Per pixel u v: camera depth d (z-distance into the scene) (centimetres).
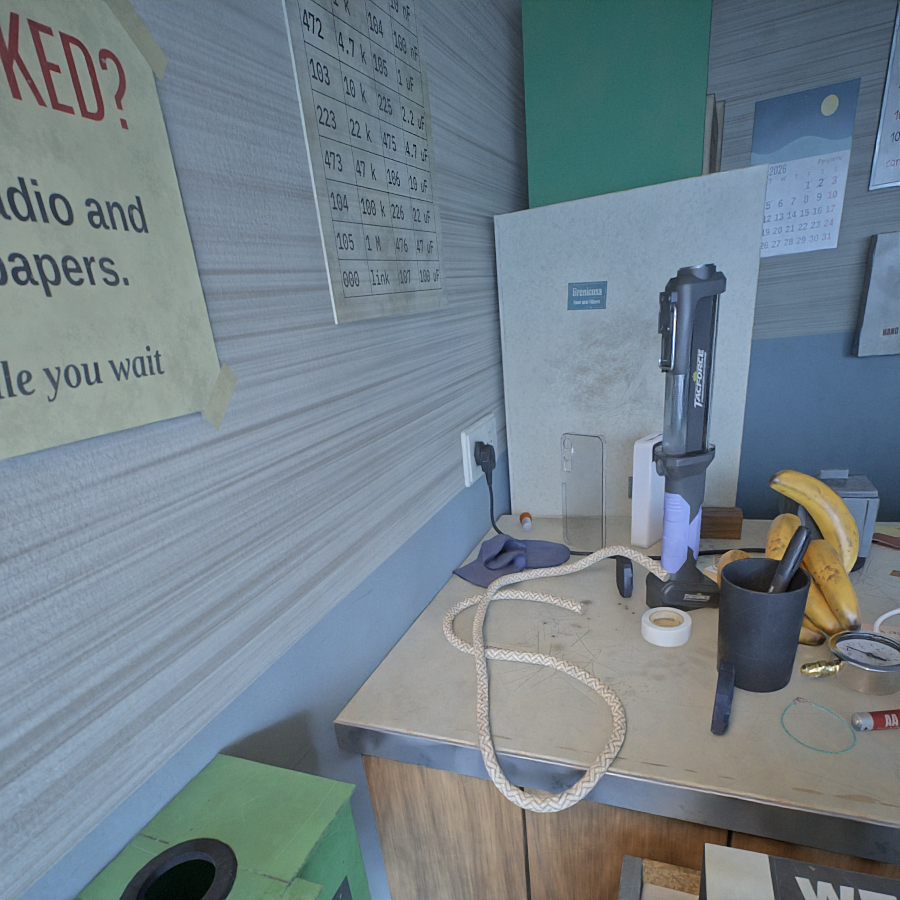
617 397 95.4
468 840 65.2
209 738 44.9
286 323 50.2
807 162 190.1
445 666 66.9
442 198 77.9
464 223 85.5
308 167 51.6
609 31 86.5
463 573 87.8
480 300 93.6
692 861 54.3
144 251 36.8
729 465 93.2
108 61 33.8
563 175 96.0
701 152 88.1
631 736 53.1
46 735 33.2
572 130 93.1
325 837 37.8
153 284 37.5
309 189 52.0
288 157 49.1
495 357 102.3
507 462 112.8
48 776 33.4
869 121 181.3
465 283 87.3
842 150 185.8
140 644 38.6
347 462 60.5
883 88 177.2
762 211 78.8
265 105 46.2
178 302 39.4
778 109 187.6
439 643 71.6
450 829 65.6
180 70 38.7
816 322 206.7
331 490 58.1
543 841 60.7
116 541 36.5
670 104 87.2
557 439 101.9
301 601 54.6
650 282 87.1
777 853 50.4
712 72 190.3
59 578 33.3
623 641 67.1
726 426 91.1
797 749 49.3
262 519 48.9
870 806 43.4
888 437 212.4
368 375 63.2
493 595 79.2
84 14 32.4
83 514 34.4
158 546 39.4
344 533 60.8
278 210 48.4
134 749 38.7
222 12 41.6
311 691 57.0
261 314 47.3
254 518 48.0
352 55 56.3
